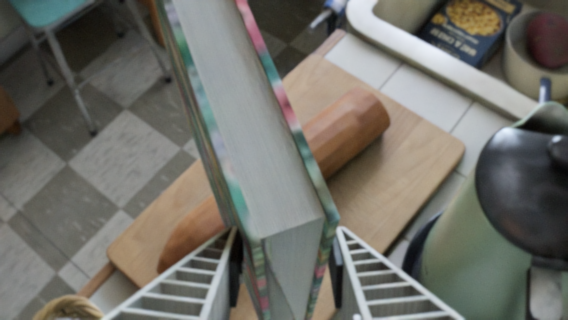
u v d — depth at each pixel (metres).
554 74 0.855
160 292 0.143
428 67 0.715
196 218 0.560
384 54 0.744
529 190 0.387
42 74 1.957
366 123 0.614
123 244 0.603
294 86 0.698
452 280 0.463
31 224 1.651
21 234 1.635
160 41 1.967
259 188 0.170
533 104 0.677
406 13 0.882
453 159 0.634
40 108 1.877
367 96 0.624
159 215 0.618
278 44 1.955
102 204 1.673
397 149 0.645
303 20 2.008
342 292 0.170
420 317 0.123
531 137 0.412
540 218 0.376
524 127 0.438
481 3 0.966
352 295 0.144
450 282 0.467
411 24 0.921
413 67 0.731
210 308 0.127
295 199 0.169
